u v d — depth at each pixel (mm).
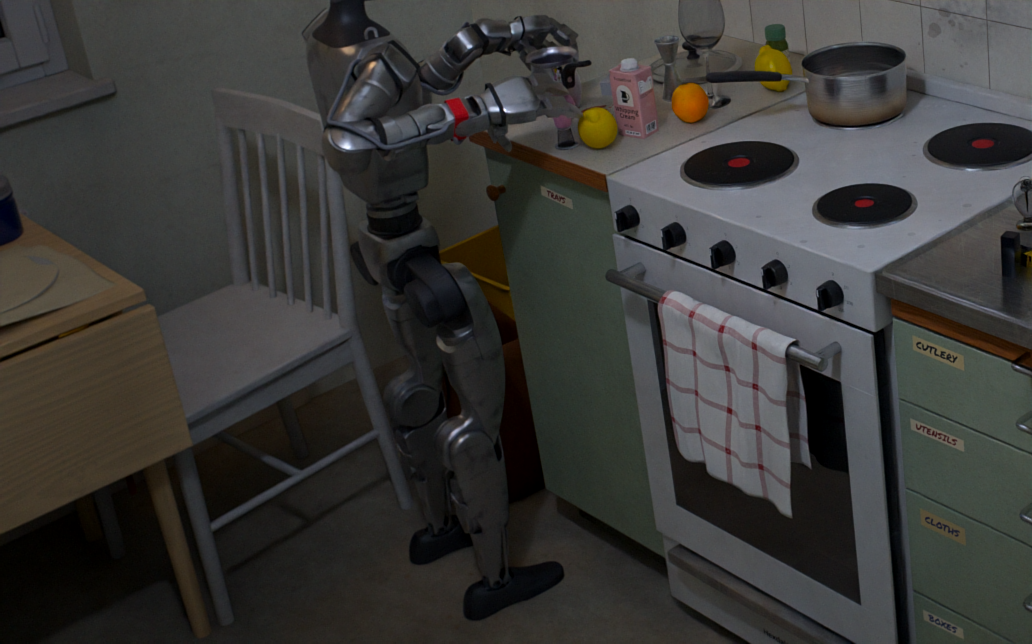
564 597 3135
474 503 2998
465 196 4094
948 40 2878
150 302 3568
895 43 2974
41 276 2849
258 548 3363
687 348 2559
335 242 3182
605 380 2977
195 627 3098
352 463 3634
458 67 2963
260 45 3611
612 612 3081
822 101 2782
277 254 3760
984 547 2376
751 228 2461
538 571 3163
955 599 2468
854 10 3020
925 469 2410
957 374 2286
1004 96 2794
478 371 2922
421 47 3903
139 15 3405
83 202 3413
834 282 2356
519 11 3830
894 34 2968
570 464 3183
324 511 3468
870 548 2517
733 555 2808
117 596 3250
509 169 2957
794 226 2453
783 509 2521
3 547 3439
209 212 3617
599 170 2714
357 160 2523
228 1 3535
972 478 2341
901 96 2805
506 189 2989
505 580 3112
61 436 2750
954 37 2865
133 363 2811
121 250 3495
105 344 2767
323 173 3189
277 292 3412
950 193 2518
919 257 2327
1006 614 2394
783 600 2745
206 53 3527
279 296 3394
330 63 2715
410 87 2749
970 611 2452
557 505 3420
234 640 3094
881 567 2514
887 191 2524
